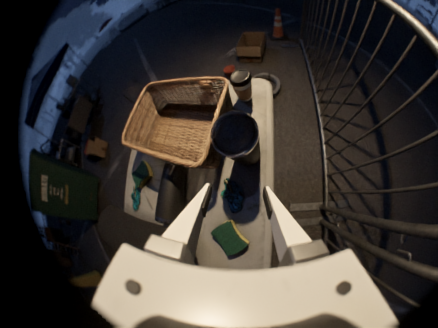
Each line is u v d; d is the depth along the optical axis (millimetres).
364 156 1021
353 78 1347
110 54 3620
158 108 470
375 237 721
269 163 380
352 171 994
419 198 713
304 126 1193
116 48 3673
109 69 2673
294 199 982
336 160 1049
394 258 156
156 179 393
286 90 1355
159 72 1794
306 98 1298
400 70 1365
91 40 15760
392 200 813
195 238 65
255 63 1553
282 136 1182
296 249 51
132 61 2292
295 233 66
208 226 328
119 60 2678
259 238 306
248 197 351
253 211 336
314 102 1272
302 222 896
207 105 470
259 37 1536
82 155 1482
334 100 1259
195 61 1731
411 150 934
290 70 1456
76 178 752
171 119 470
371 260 629
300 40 1472
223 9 2552
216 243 307
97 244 775
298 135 1169
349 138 1102
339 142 1101
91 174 1156
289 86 1371
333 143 1105
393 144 1005
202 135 425
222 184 371
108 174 1231
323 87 1330
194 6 3219
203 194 98
